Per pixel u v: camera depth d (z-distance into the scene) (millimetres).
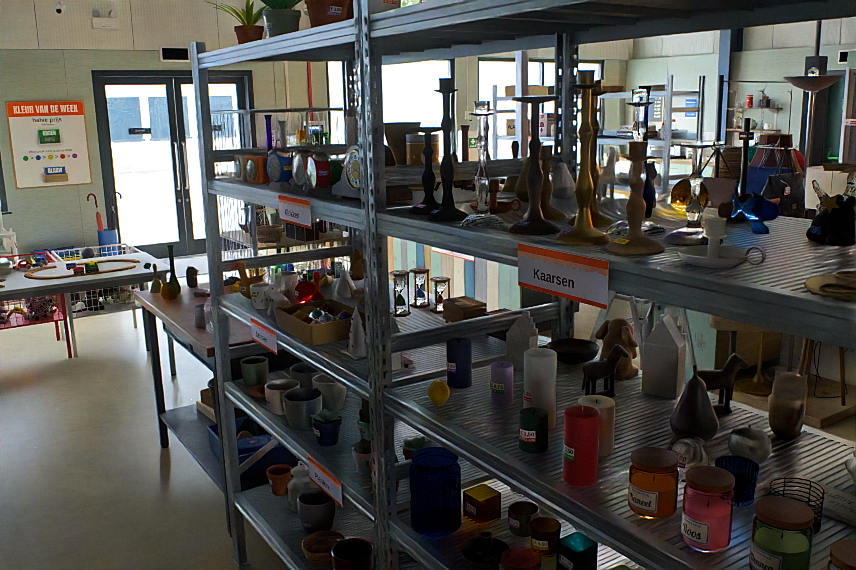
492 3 1310
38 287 4700
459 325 1952
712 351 4729
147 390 5027
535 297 6053
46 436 4325
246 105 9742
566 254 1234
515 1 1261
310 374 2665
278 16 2296
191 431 3862
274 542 2657
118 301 5974
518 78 5664
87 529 3340
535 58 12044
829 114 10469
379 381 1824
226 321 2859
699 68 11873
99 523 3389
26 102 8317
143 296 3890
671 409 1688
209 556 3124
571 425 1336
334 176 2370
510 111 8761
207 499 3590
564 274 1244
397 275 2450
